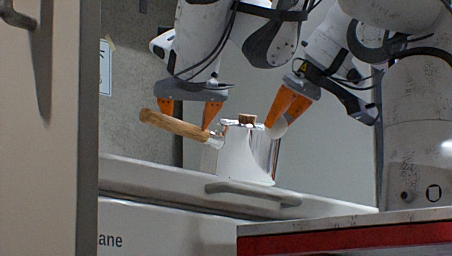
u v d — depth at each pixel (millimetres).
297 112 2242
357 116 2126
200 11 1980
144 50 2770
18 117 1361
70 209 1279
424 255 1731
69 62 1319
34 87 1351
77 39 1317
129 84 2713
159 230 1808
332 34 2162
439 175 1510
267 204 2018
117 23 2714
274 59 2010
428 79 1574
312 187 2504
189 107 2774
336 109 2497
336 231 1445
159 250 1802
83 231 1275
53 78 1333
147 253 1781
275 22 1979
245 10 2017
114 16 2709
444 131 1559
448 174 1501
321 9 2567
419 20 1612
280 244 1480
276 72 2620
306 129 2540
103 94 2642
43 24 1359
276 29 1985
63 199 1289
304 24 2591
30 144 1340
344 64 2177
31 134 1341
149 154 2729
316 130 2522
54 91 1328
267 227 1492
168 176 1836
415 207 1525
